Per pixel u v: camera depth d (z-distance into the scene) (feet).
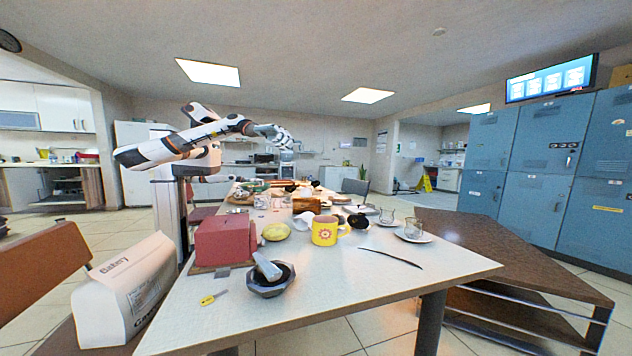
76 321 1.442
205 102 11.258
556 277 2.668
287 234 1.976
